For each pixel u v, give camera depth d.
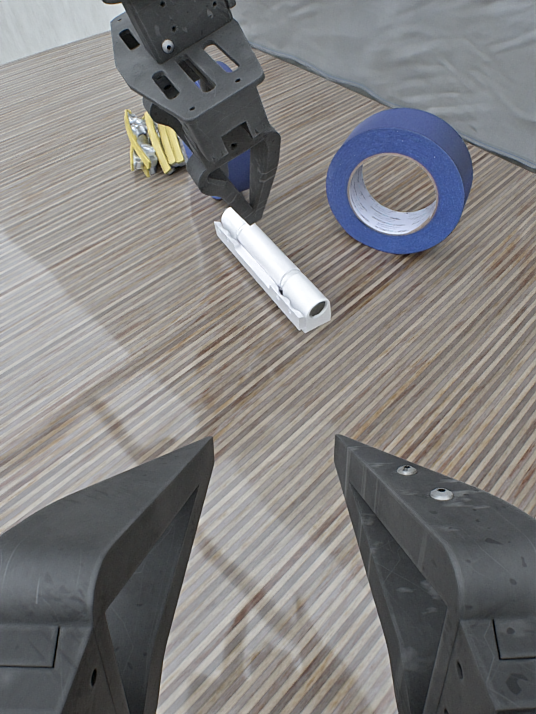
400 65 0.567
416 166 0.525
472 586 0.065
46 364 0.355
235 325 0.380
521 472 0.307
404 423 0.328
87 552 0.068
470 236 0.452
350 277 0.415
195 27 0.227
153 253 0.432
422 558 0.077
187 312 0.388
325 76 0.662
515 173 0.520
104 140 0.552
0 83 0.646
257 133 0.219
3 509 0.288
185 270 0.418
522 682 0.057
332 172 0.396
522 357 0.364
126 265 0.422
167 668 0.239
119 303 0.394
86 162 0.523
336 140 0.556
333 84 0.648
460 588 0.065
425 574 0.076
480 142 0.551
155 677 0.093
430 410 0.335
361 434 0.323
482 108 0.526
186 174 0.510
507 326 0.383
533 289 0.409
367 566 0.112
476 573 0.065
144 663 0.089
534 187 0.504
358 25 0.586
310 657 0.243
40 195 0.485
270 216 0.466
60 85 0.641
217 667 0.240
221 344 0.369
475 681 0.060
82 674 0.061
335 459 0.142
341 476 0.135
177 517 0.117
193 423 0.326
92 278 0.411
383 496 0.097
